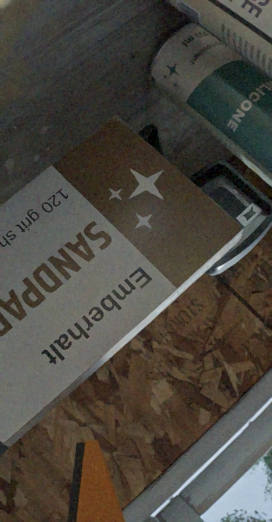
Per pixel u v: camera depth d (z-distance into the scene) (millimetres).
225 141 456
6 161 431
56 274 441
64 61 396
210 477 725
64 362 415
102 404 660
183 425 647
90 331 423
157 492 608
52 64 389
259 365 667
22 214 462
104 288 435
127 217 456
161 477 614
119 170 472
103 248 447
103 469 119
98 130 488
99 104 465
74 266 442
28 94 394
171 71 459
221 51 450
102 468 119
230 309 695
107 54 424
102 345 419
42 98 408
